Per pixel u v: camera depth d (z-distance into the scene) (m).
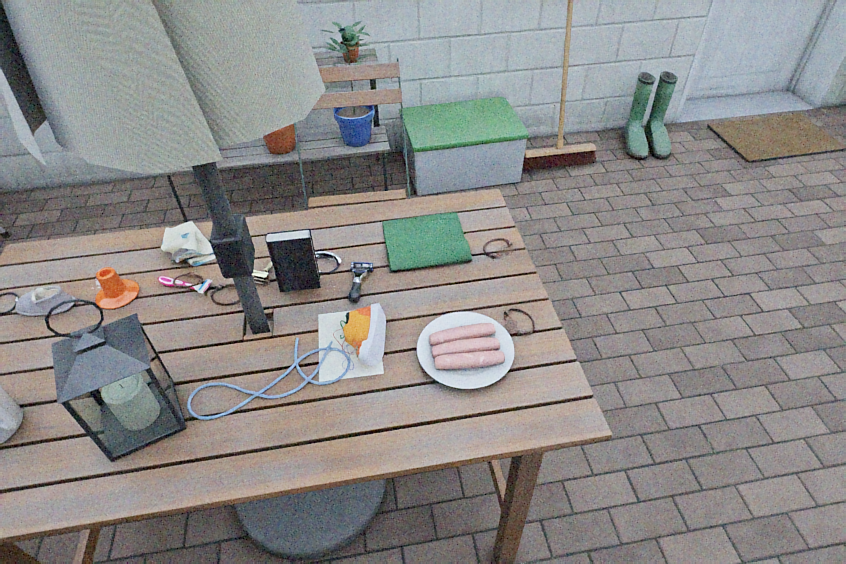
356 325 1.119
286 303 1.229
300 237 1.162
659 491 1.666
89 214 2.697
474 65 2.803
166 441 0.988
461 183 2.840
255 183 2.866
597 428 0.994
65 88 0.629
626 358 2.023
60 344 0.890
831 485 1.670
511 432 0.991
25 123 0.659
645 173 2.879
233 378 1.085
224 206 0.958
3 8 0.679
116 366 0.859
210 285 1.272
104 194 2.817
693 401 1.888
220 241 0.989
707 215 2.620
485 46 2.745
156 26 0.585
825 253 2.415
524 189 2.792
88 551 1.341
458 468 1.728
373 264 1.315
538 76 2.904
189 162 0.678
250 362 1.112
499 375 1.061
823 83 3.267
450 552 1.549
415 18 2.595
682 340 2.079
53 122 0.695
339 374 1.087
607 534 1.577
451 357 1.071
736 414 1.851
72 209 2.727
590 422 1.003
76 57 0.599
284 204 2.731
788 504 1.631
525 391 1.053
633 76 2.999
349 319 1.137
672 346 2.060
